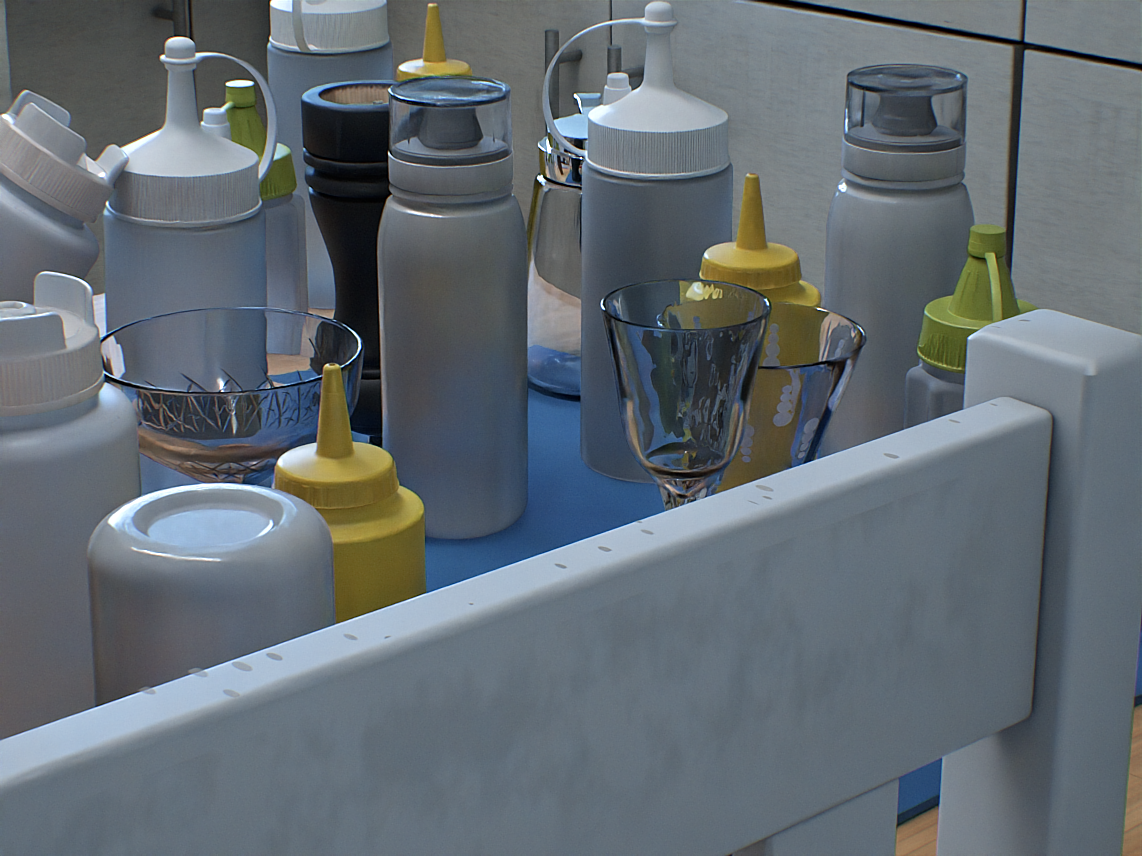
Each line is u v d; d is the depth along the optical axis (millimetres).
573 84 2766
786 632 654
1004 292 1136
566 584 600
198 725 539
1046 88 2352
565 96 2779
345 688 563
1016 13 2356
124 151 1183
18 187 1133
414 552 891
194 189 1163
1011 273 2427
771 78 2574
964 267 1143
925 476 674
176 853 544
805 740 670
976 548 696
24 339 842
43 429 851
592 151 1260
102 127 2970
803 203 2582
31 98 1162
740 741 653
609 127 1245
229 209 1174
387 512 887
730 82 2612
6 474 843
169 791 539
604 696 616
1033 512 708
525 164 2846
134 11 2963
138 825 536
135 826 535
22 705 869
